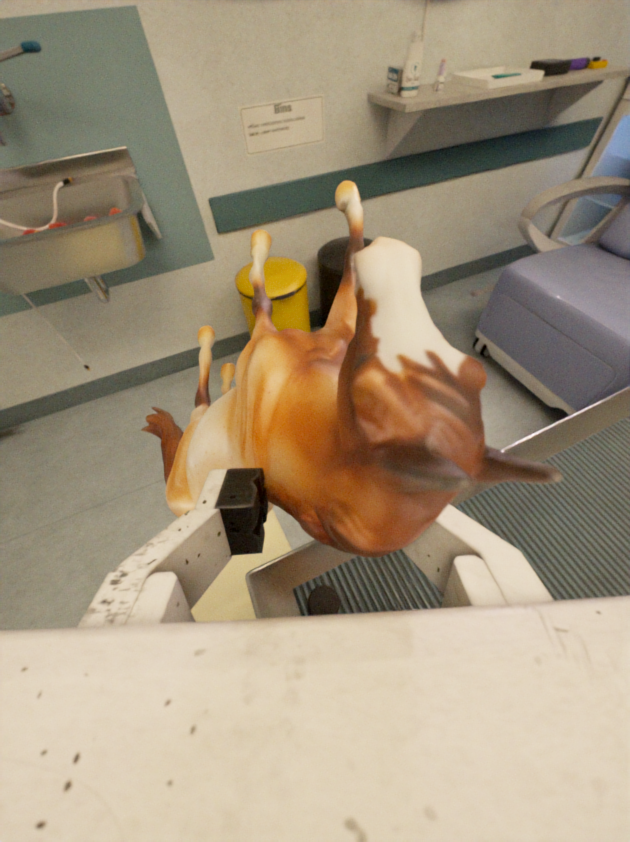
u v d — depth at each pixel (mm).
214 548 77
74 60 793
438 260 1808
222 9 832
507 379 1486
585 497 292
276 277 1203
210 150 1038
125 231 800
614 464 310
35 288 819
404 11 981
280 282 1193
